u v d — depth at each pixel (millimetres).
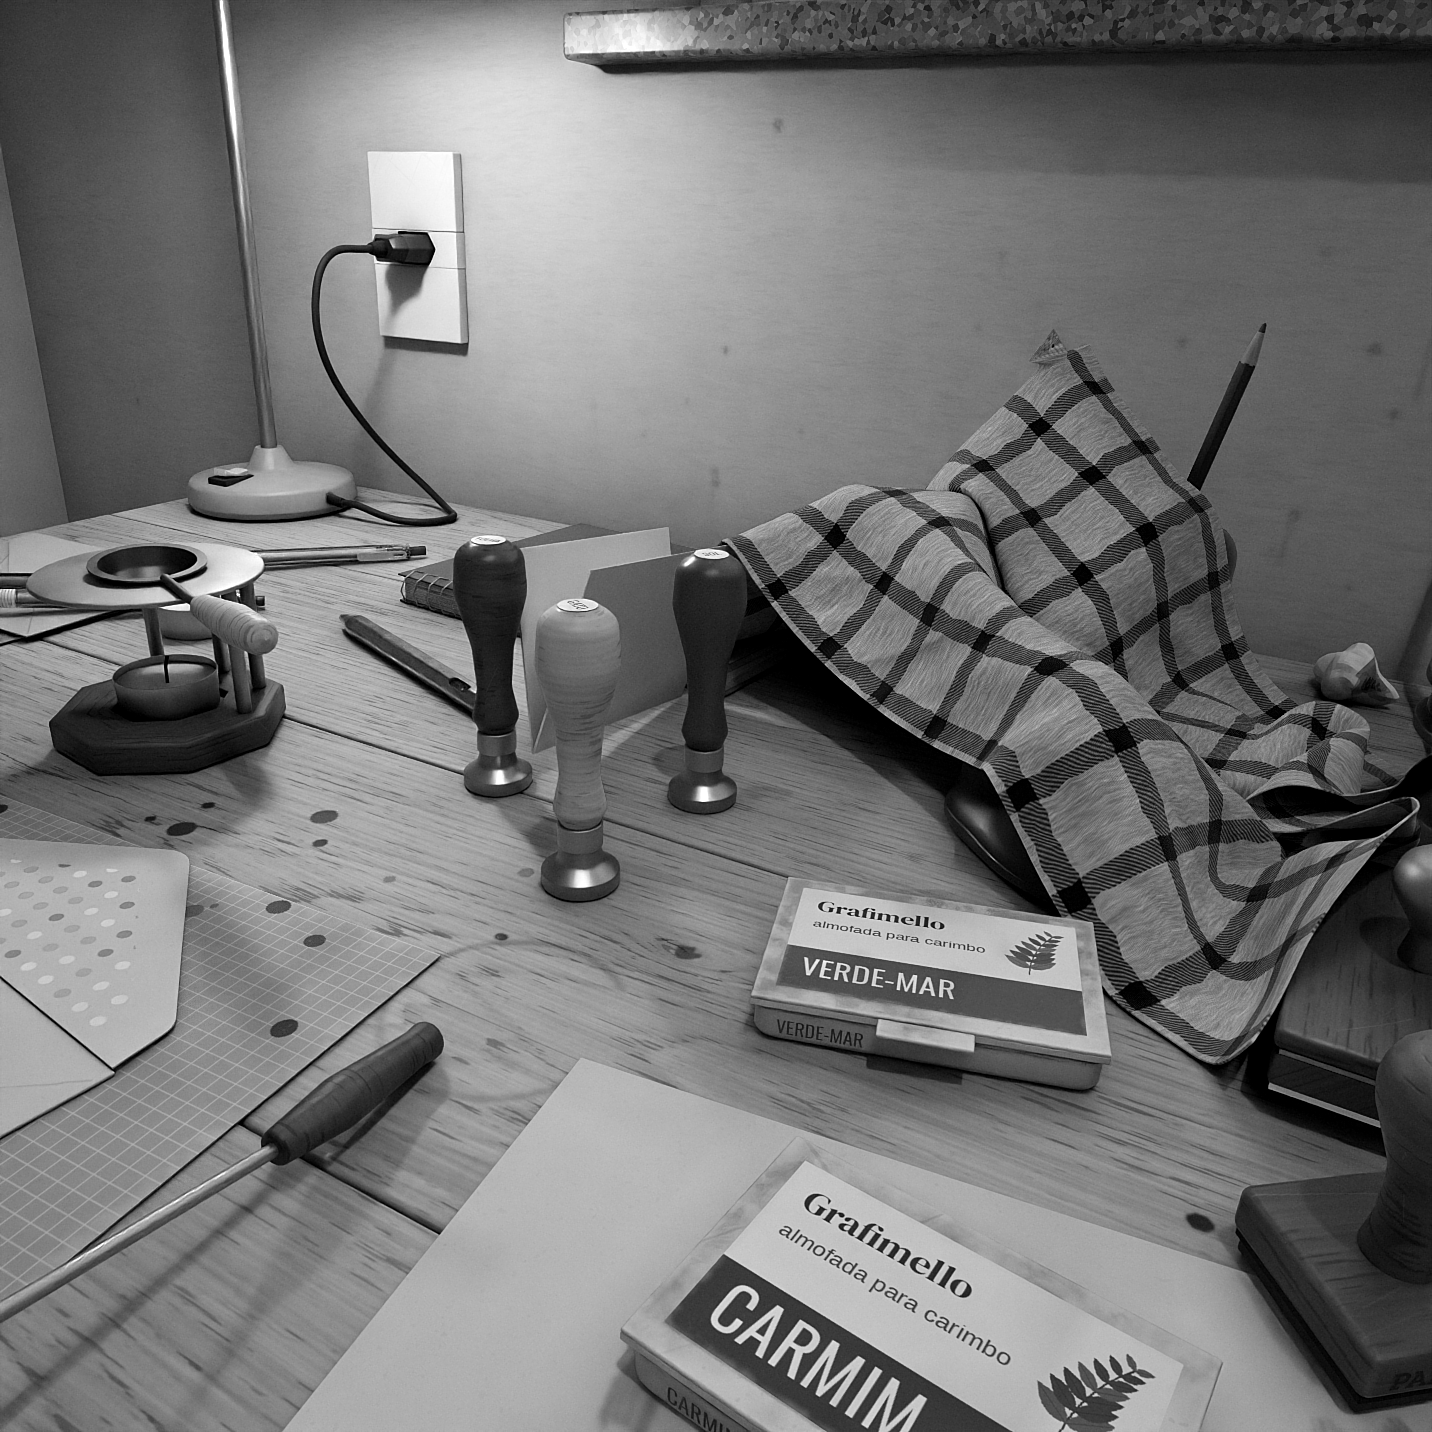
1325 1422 201
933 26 549
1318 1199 228
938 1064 285
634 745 454
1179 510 473
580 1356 209
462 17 702
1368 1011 271
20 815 381
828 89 612
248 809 394
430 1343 210
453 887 354
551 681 322
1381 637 572
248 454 928
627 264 705
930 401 643
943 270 615
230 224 853
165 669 438
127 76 853
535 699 412
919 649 424
